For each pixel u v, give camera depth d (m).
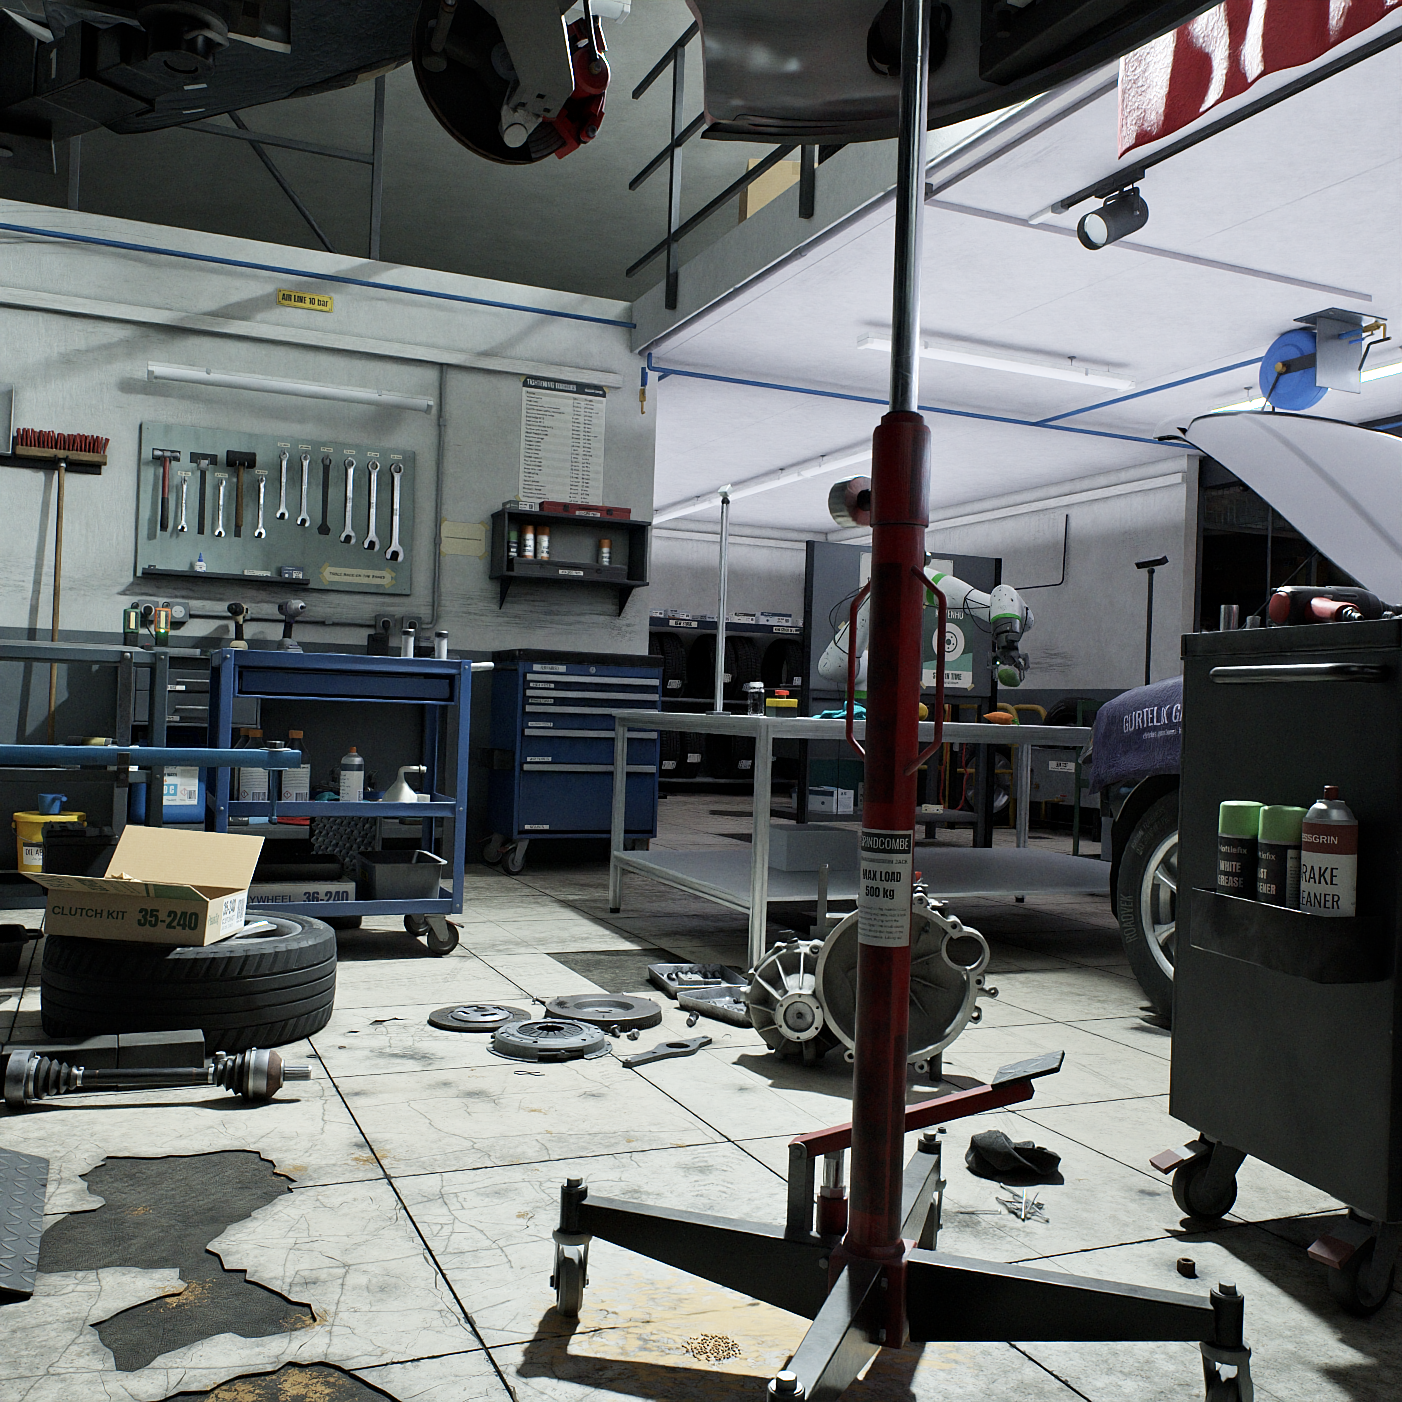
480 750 6.071
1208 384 6.814
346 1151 2.242
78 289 5.617
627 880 5.890
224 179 9.262
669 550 12.216
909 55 1.526
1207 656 2.072
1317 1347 1.653
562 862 6.480
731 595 12.472
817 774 10.877
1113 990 3.830
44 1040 2.575
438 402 6.232
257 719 5.408
